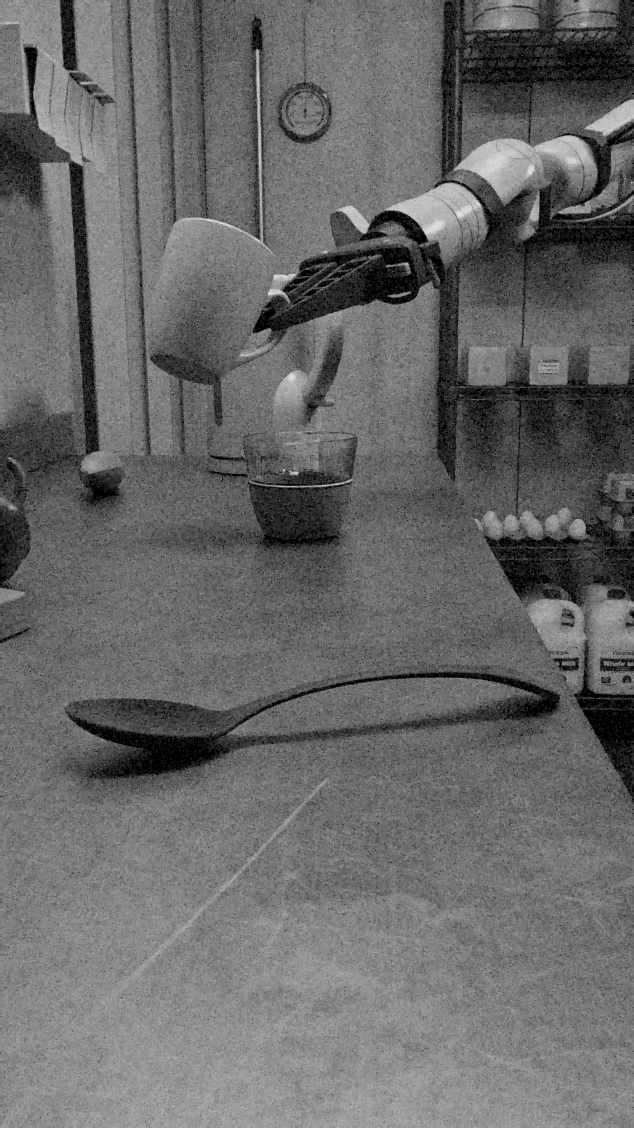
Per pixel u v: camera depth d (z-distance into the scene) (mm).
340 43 2439
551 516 2437
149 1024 219
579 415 2604
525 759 356
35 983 233
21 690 432
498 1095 197
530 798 326
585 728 384
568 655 2425
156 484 1064
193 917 260
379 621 534
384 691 427
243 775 345
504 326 2565
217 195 2534
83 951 246
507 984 231
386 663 464
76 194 1714
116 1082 202
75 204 1708
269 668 459
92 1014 222
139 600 583
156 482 1079
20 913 262
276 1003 226
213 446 1143
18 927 256
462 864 285
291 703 414
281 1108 194
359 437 2649
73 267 1389
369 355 2601
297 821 312
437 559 684
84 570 661
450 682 437
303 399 1097
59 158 1226
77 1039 214
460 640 498
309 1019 220
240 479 1096
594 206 2358
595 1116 191
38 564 681
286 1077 203
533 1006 224
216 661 469
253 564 674
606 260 2516
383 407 2628
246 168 2516
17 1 1193
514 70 2431
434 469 1165
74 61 1698
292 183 2518
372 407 2630
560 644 2421
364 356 2602
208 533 786
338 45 2441
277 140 2497
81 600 584
